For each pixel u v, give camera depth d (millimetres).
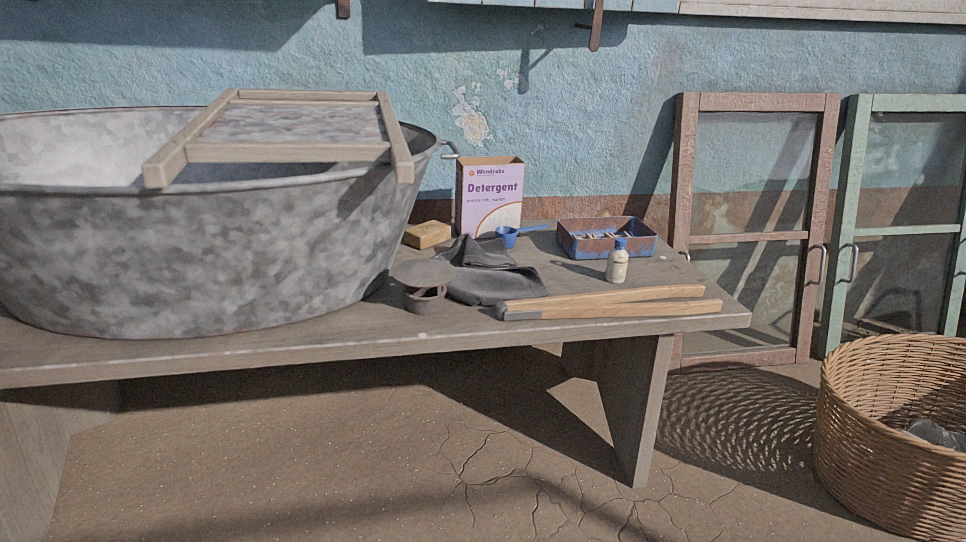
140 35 1134
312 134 896
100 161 1093
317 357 879
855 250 1555
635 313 992
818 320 1878
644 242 1208
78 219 721
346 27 1204
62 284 789
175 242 761
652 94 1413
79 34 1113
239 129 898
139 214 726
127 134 1110
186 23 1141
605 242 1187
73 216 718
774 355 1610
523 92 1342
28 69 1120
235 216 762
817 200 1537
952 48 1536
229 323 868
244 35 1171
